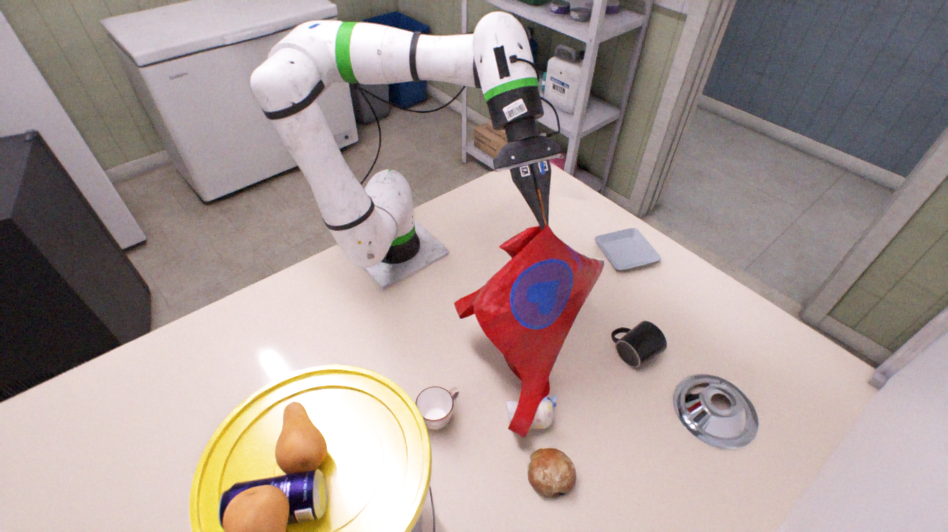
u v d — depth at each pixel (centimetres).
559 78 234.5
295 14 245.7
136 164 288.1
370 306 136.3
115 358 122.9
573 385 120.6
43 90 188.8
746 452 110.0
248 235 257.9
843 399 119.7
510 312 101.4
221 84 240.4
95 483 102.1
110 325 176.2
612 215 165.8
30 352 167.2
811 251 259.6
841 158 312.1
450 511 100.0
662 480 105.3
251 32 233.2
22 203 144.6
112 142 274.1
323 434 71.9
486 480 104.4
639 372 123.6
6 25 172.4
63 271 155.5
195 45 223.3
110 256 195.5
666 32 211.6
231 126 255.0
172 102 230.3
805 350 129.5
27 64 181.6
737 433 111.7
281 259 246.4
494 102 89.2
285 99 94.1
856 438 101.5
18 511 98.1
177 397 116.0
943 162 162.5
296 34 100.5
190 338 127.5
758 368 125.3
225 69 237.8
